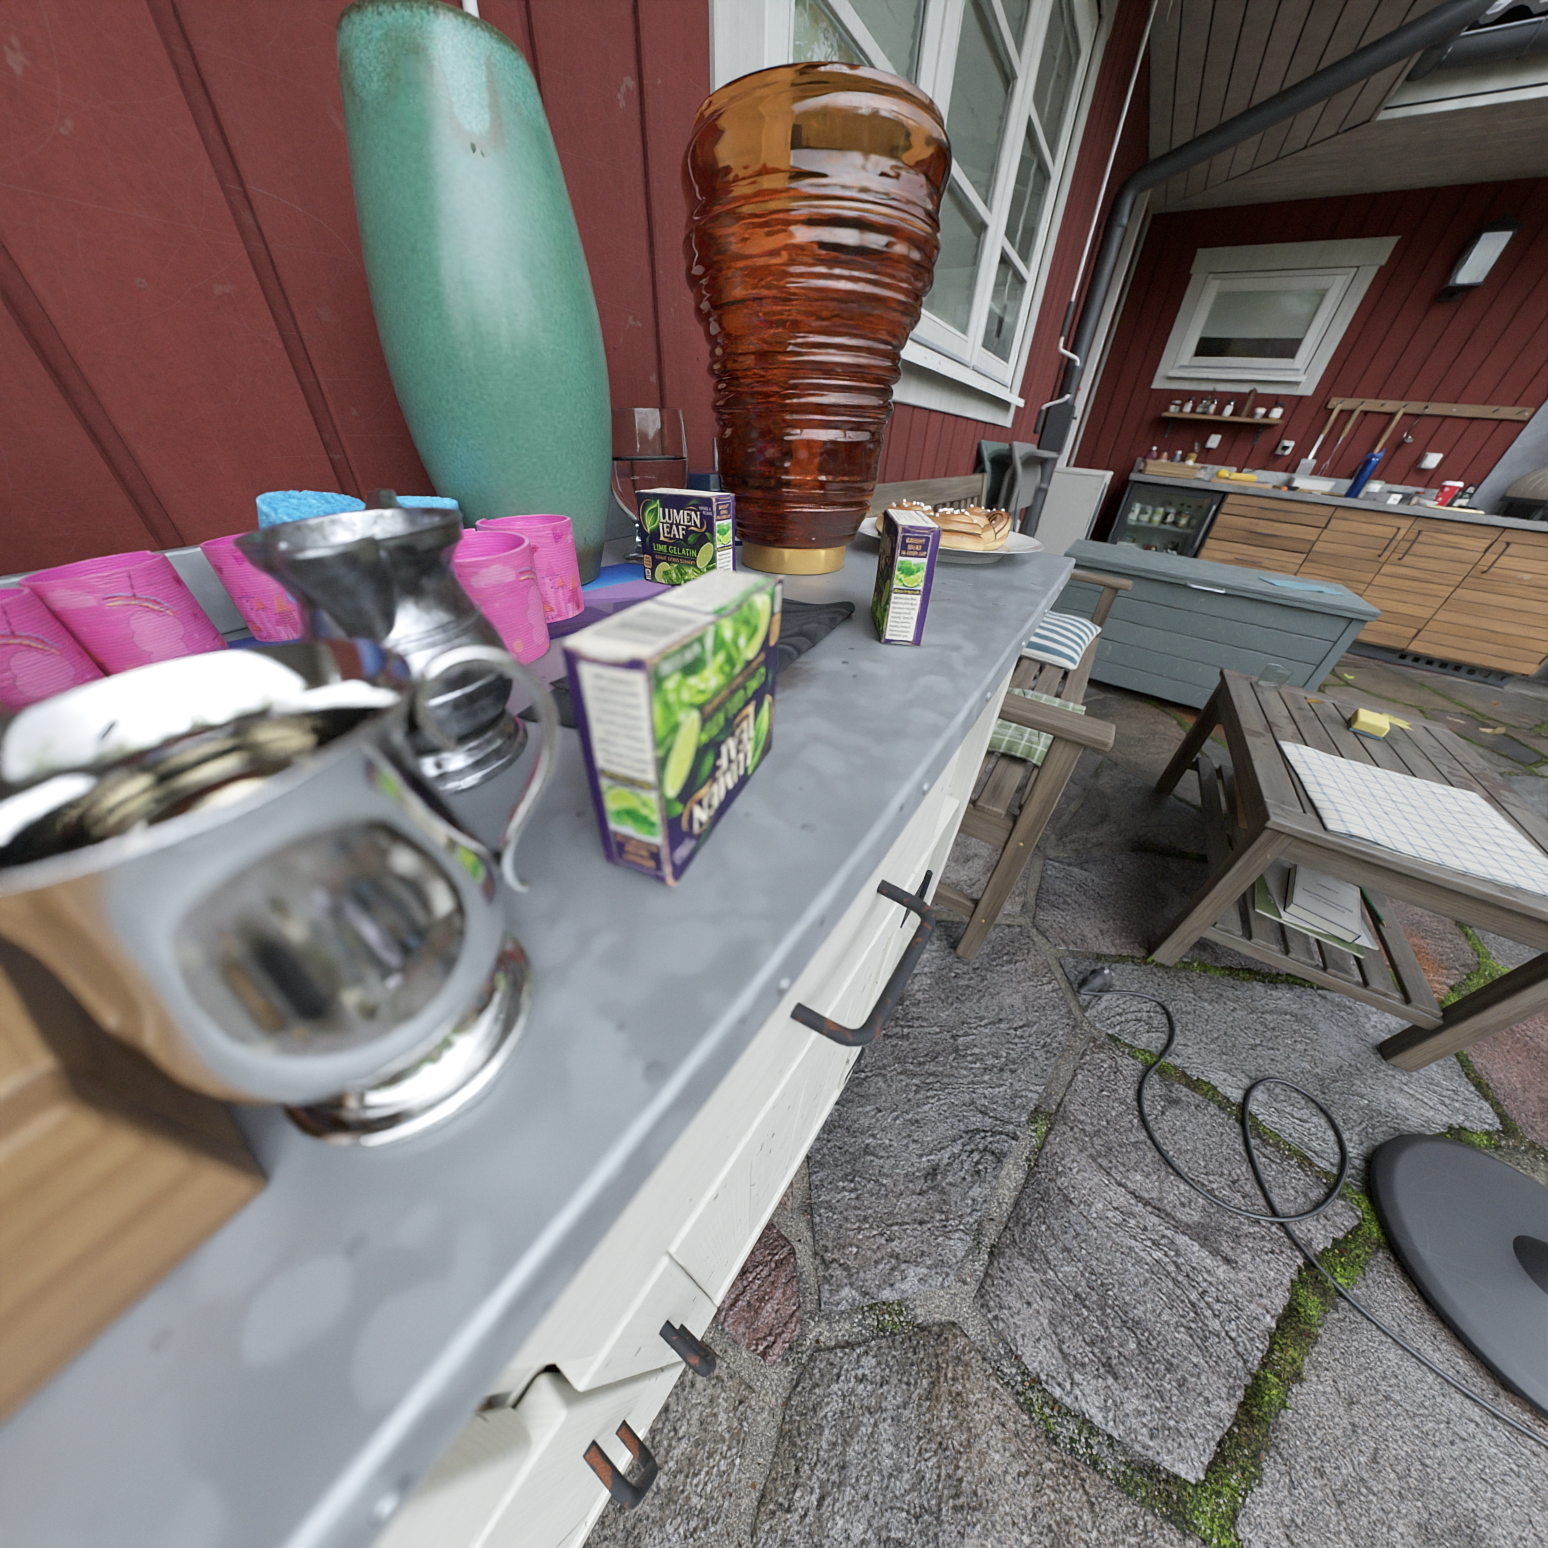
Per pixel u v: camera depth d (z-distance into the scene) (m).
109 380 0.257
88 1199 0.061
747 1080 0.212
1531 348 2.310
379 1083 0.091
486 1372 0.077
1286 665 1.848
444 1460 0.120
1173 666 2.089
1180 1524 0.486
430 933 0.076
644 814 0.132
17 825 0.059
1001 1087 0.893
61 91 0.208
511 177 0.236
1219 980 1.070
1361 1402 0.555
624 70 0.402
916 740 0.220
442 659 0.079
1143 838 1.466
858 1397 0.576
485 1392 0.080
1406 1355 0.586
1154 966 1.102
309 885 0.060
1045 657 1.461
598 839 0.165
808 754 0.209
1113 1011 1.013
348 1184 0.086
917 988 1.063
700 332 0.590
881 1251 0.699
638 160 0.445
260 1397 0.064
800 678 0.269
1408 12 1.394
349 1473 0.059
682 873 0.150
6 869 0.056
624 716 0.114
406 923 0.072
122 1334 0.067
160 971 0.053
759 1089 0.241
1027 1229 0.718
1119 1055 0.937
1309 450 2.997
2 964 0.066
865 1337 0.624
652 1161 0.107
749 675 0.158
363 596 0.133
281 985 0.060
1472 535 2.434
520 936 0.133
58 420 0.248
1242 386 3.021
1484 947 1.134
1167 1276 0.666
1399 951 0.939
